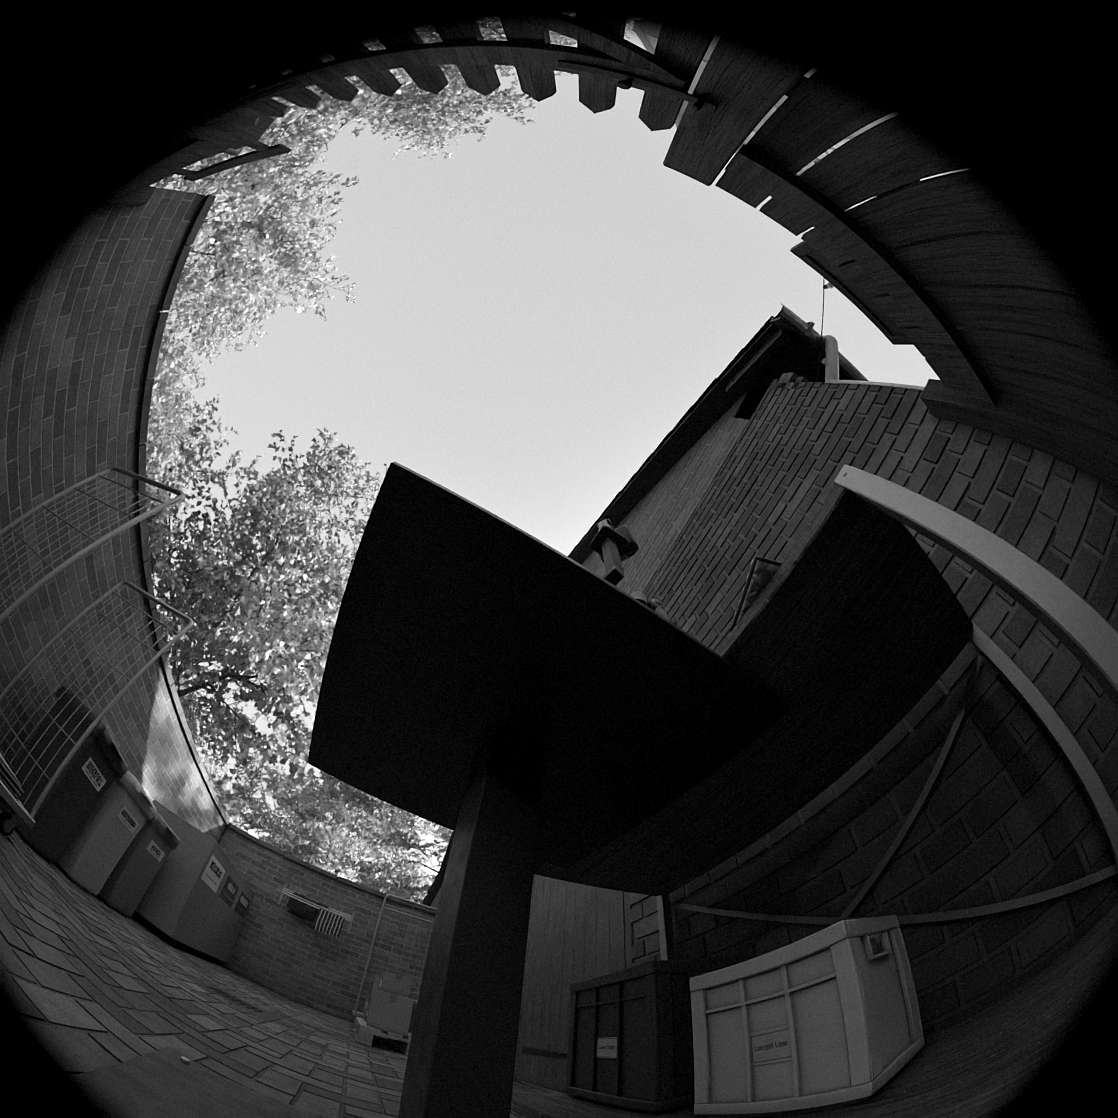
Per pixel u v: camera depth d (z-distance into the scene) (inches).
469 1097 8.95
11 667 22.71
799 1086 8.20
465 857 18.93
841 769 29.52
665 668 22.99
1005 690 16.57
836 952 12.29
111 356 23.46
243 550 584.45
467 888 17.23
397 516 18.43
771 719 25.04
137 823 55.59
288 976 112.04
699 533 84.02
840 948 12.24
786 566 19.86
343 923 146.77
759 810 33.16
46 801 24.59
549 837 35.36
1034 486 13.71
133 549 57.45
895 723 25.97
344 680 25.21
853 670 23.06
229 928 101.02
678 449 111.94
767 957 15.66
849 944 11.97
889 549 17.73
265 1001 62.30
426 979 14.77
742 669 23.62
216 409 322.43
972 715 19.47
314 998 110.30
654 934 45.84
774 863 34.25
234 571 537.57
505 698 25.10
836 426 45.66
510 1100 9.43
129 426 39.47
